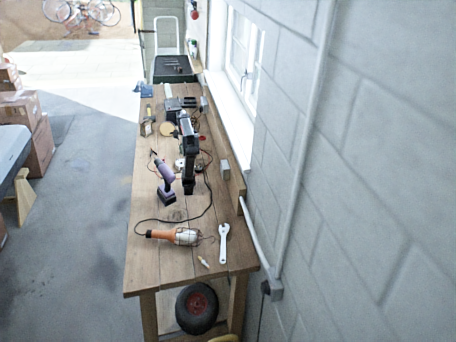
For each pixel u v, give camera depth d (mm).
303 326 921
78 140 3446
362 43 612
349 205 670
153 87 2933
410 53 494
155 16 4597
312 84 823
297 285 954
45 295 1902
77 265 2095
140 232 1429
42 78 4953
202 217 1532
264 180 1240
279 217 1092
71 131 3603
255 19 1280
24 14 9210
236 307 1502
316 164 812
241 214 1554
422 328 485
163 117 2427
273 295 1063
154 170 1829
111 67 5567
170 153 2004
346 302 694
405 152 510
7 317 1773
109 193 2732
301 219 912
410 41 494
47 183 2798
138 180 1752
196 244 1387
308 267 879
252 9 1315
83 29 7928
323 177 778
